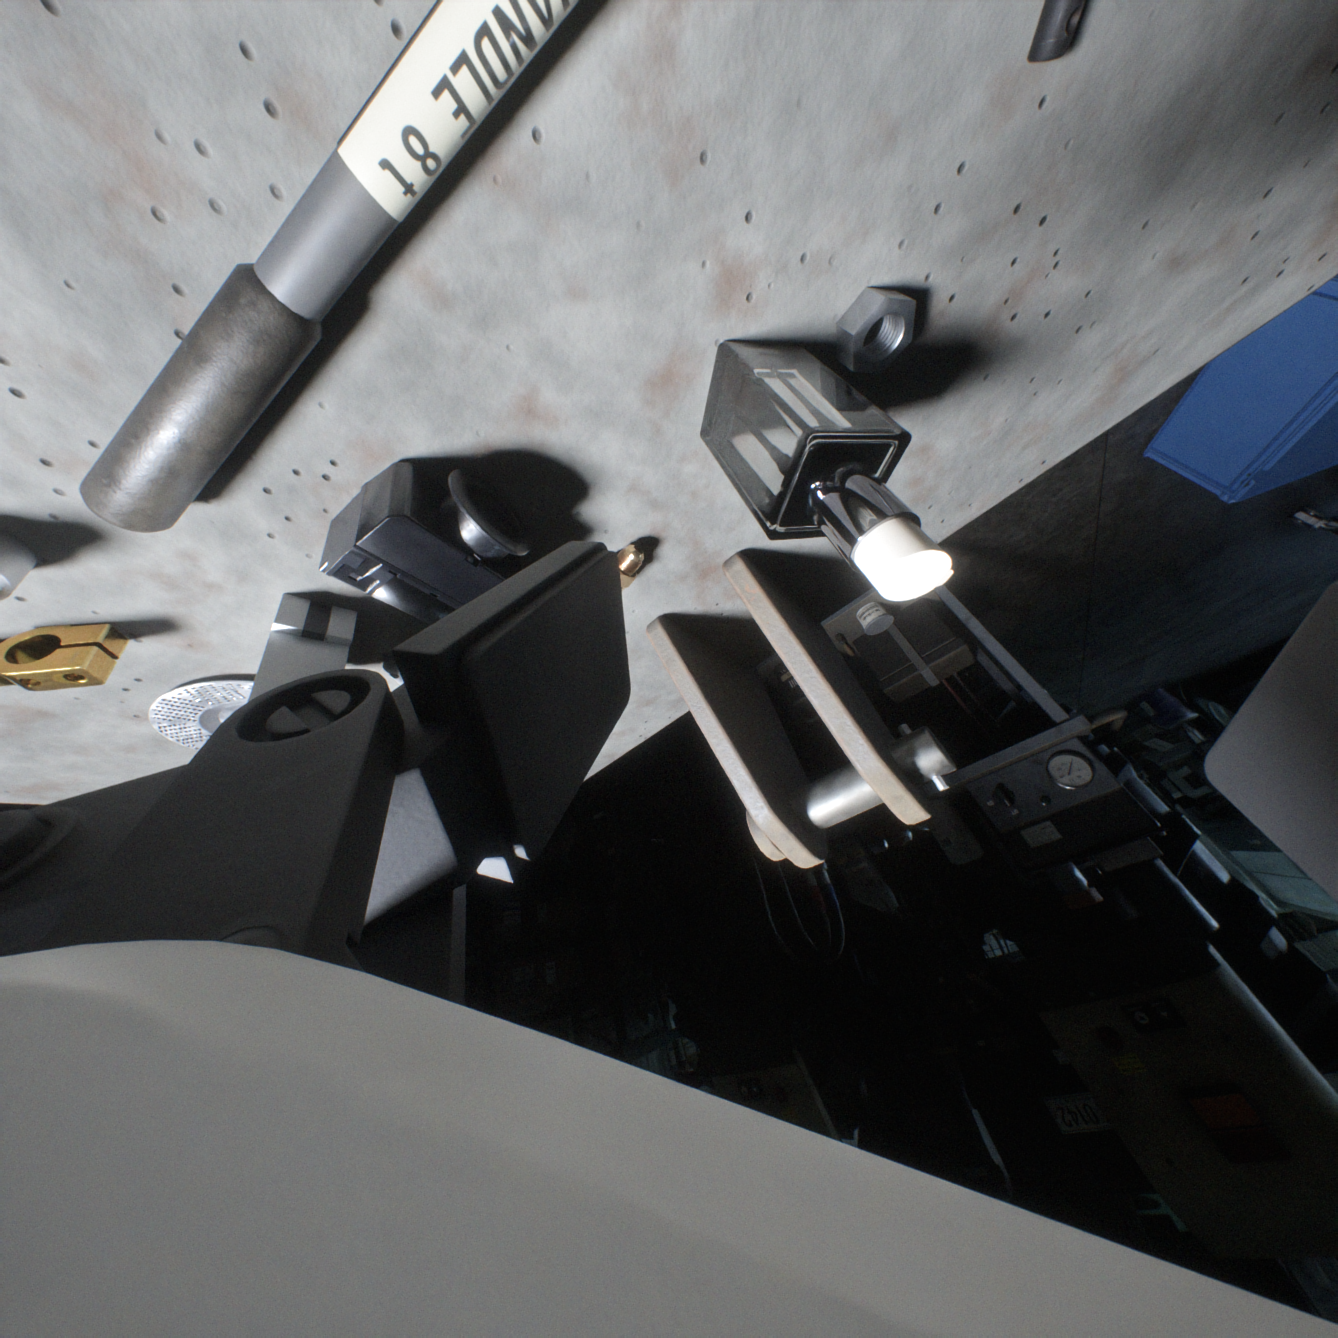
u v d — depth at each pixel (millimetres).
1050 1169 2254
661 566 310
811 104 156
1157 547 2254
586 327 190
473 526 203
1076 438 321
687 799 3423
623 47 136
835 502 161
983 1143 2031
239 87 124
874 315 202
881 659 1652
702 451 250
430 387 192
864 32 147
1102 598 2563
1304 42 180
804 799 317
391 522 184
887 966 2776
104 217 135
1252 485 1389
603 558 66
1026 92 169
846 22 144
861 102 159
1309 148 211
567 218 162
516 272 170
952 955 2570
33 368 156
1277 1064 1508
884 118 164
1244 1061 1537
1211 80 181
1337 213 240
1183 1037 1611
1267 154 208
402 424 200
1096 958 1745
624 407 220
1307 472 1437
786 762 366
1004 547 1884
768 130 159
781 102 154
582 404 214
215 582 234
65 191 130
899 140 170
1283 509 2298
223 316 143
